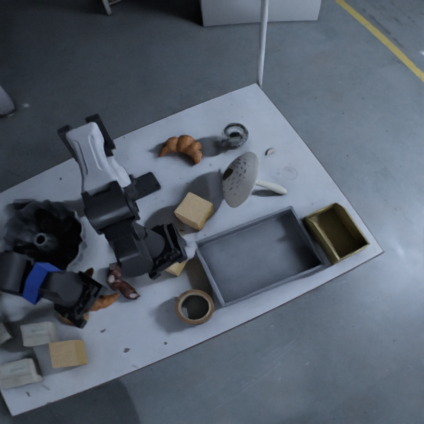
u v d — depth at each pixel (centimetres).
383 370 168.9
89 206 65.7
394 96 221.2
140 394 171.0
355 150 209.0
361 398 165.0
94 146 73.3
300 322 179.5
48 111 228.4
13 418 167.2
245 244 114.9
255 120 129.8
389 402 163.2
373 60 231.8
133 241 66.7
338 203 118.4
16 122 227.3
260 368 173.1
